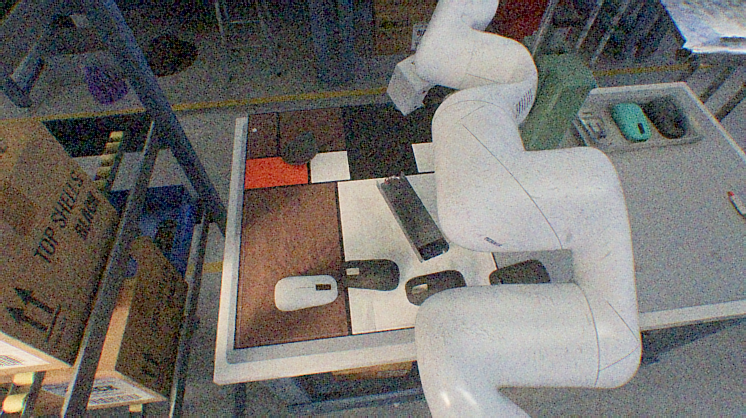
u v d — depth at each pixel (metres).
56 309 0.590
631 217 0.819
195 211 1.225
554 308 0.305
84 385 0.601
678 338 1.041
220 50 2.558
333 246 0.781
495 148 0.325
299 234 0.796
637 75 2.419
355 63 2.482
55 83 2.385
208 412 1.402
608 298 0.293
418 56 0.496
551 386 0.312
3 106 2.275
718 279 0.742
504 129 0.347
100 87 2.218
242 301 0.719
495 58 0.481
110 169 0.881
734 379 1.458
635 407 1.408
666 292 0.728
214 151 2.080
